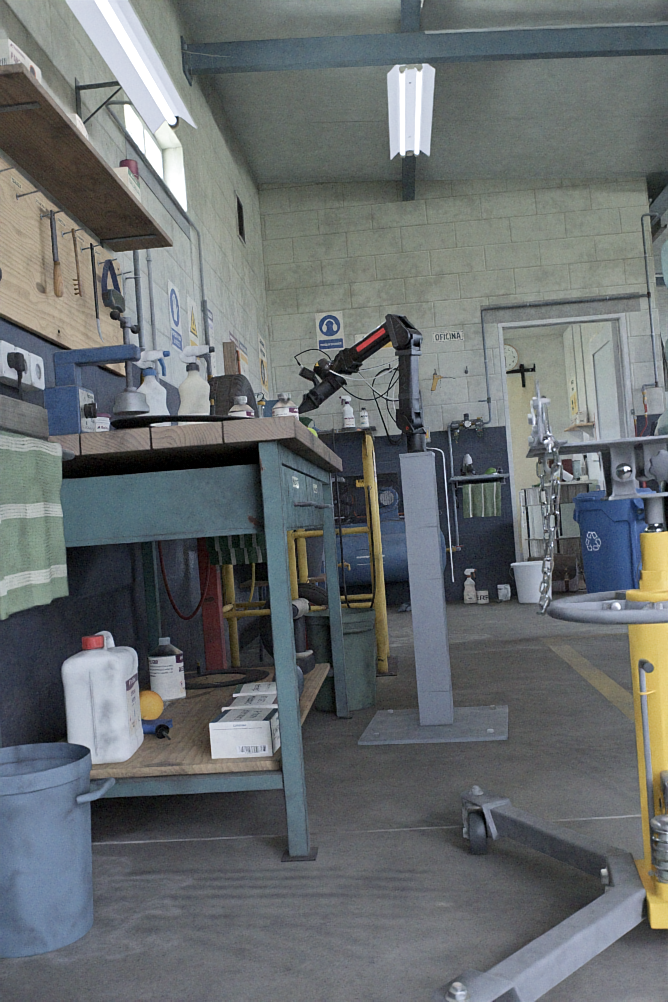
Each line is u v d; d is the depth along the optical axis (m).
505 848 1.854
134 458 2.076
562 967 1.199
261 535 3.341
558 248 7.244
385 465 7.325
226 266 5.678
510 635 5.007
